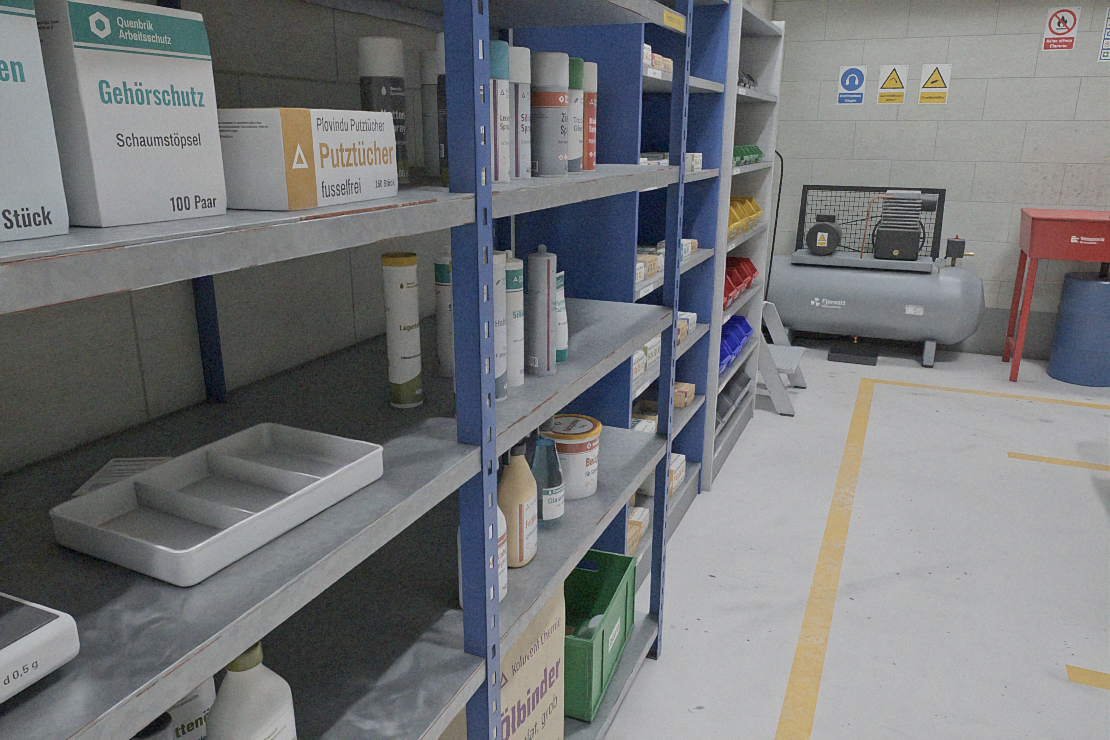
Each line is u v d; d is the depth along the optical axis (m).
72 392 1.084
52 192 0.581
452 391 1.349
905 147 5.306
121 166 0.641
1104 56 4.771
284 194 0.769
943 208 5.178
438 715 1.094
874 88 5.287
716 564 2.775
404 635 1.266
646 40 2.919
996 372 5.040
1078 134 4.922
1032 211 4.840
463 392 1.102
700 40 2.847
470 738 1.269
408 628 1.284
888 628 2.423
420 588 1.396
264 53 1.325
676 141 1.906
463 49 0.972
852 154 5.441
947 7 5.013
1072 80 4.864
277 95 1.363
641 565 2.614
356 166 0.873
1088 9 4.744
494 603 1.211
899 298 5.058
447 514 1.667
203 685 0.942
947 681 2.190
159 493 0.901
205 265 0.638
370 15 1.541
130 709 0.622
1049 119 4.960
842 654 2.300
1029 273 4.667
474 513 1.149
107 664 0.655
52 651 0.618
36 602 0.741
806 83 5.437
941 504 3.237
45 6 0.597
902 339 5.246
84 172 0.626
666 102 2.949
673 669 2.231
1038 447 3.835
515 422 1.211
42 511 0.916
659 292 3.149
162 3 1.128
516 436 1.220
